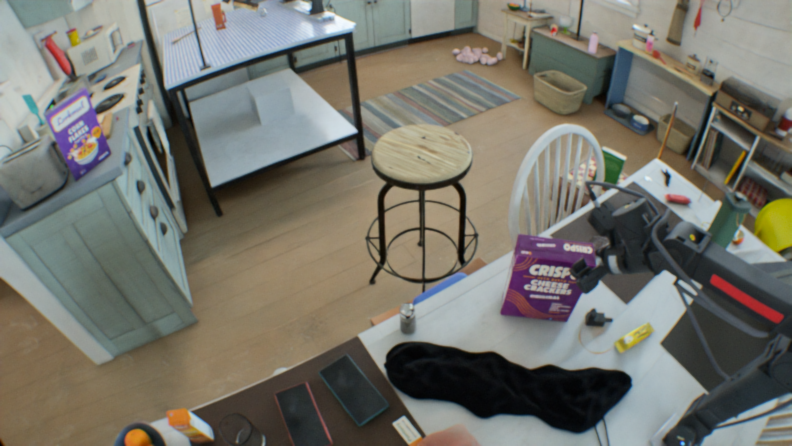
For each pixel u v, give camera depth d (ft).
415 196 7.654
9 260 3.197
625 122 9.568
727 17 6.272
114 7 7.460
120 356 5.049
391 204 7.516
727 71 6.871
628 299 2.824
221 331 5.538
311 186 8.038
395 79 11.726
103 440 3.893
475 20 14.572
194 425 1.948
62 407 4.169
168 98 11.884
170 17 8.549
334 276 6.296
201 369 5.031
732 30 6.301
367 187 7.925
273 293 6.074
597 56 9.308
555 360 2.528
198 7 8.848
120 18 7.759
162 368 4.983
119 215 3.998
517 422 2.222
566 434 2.105
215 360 5.158
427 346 2.569
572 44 9.943
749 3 5.743
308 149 7.724
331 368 2.551
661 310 2.703
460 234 5.407
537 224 4.312
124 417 4.243
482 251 6.542
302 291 6.092
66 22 6.834
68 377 4.575
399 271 6.320
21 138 4.034
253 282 6.247
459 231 5.367
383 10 12.454
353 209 7.461
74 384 4.498
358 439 2.202
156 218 5.369
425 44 14.065
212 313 5.785
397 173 4.157
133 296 4.737
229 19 8.295
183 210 7.687
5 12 4.283
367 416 2.287
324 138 7.962
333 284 6.177
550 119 9.683
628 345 2.462
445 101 10.471
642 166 8.113
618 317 2.722
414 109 10.199
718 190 7.370
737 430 1.807
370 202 7.585
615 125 9.466
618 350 2.510
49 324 5.332
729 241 2.860
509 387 2.353
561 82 10.386
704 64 7.426
